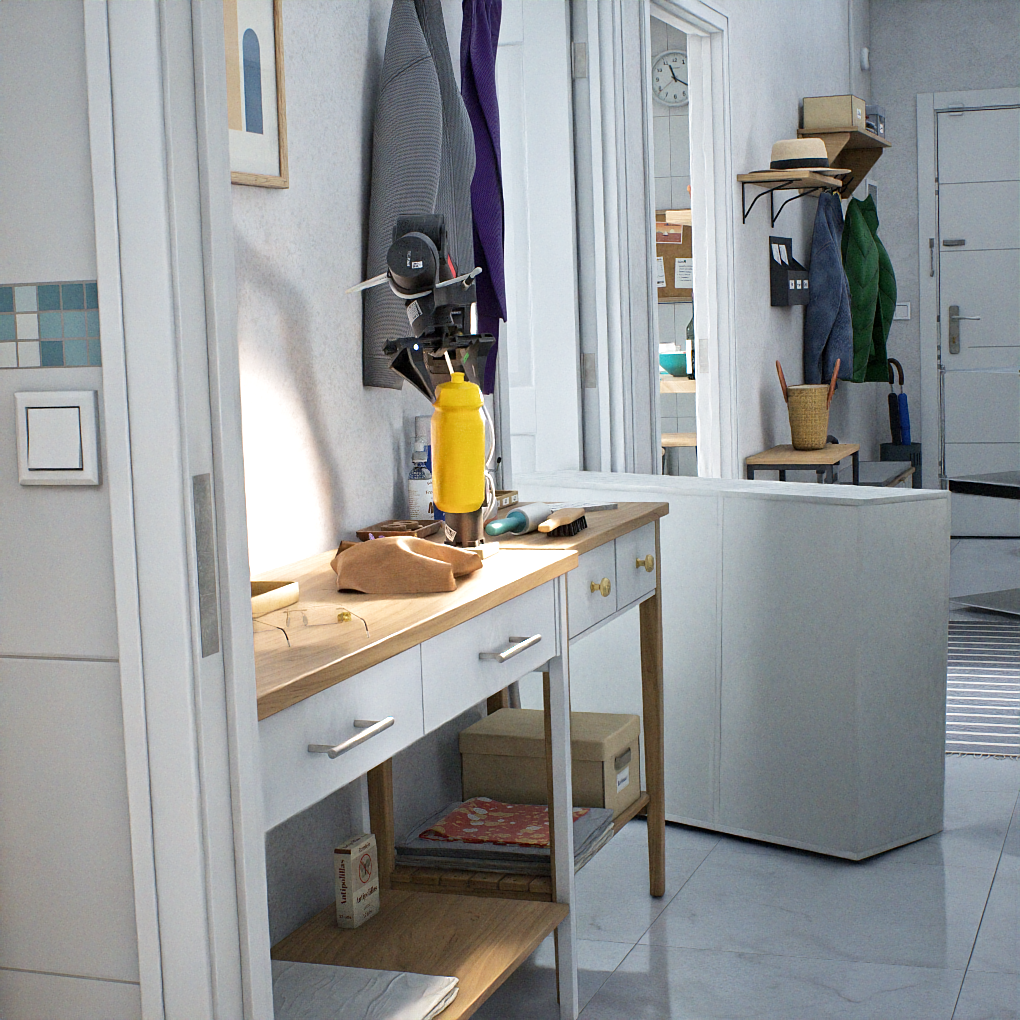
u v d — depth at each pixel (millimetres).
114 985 1696
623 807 3601
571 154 4783
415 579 2643
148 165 1572
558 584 3000
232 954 1682
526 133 4801
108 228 1586
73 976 1710
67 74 1601
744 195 6205
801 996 3189
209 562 1638
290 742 2093
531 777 3542
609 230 4803
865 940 3453
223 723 1665
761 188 6488
